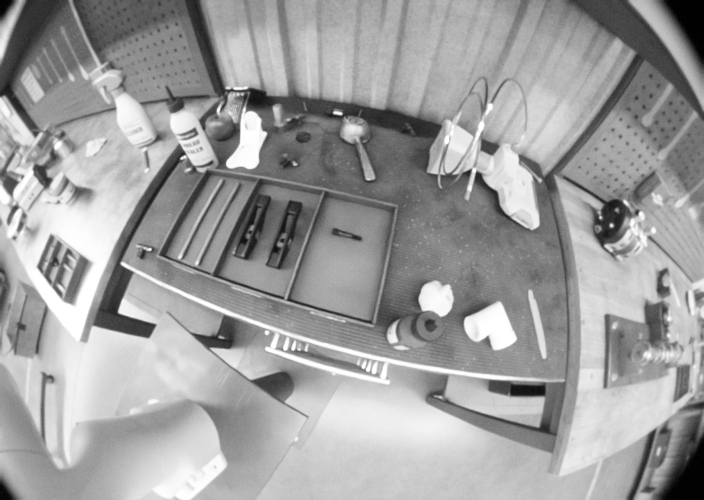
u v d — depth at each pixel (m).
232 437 0.303
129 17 0.277
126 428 0.160
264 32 0.410
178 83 0.514
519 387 0.847
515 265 0.366
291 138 0.480
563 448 0.221
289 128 0.495
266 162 0.450
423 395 1.036
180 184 0.429
